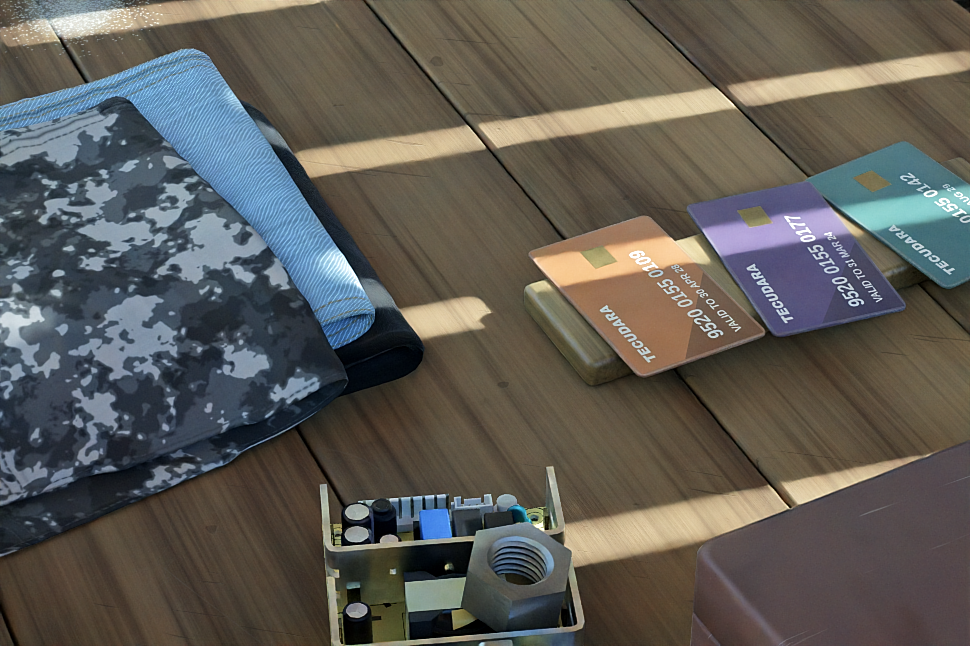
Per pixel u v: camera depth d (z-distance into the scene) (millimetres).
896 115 959
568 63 994
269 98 972
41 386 780
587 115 960
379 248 884
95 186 854
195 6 1034
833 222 873
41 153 867
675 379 819
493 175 924
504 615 675
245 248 813
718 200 884
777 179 921
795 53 999
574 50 1002
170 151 865
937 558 614
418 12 1029
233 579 738
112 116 880
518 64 993
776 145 945
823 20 1022
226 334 794
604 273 848
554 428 798
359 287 816
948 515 628
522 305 855
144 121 881
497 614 677
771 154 936
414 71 989
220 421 784
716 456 786
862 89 976
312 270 815
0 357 787
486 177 923
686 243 866
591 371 810
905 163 906
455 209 905
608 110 963
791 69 989
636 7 1035
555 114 961
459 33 1014
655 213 902
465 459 785
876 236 867
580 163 931
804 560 614
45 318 794
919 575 609
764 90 975
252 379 789
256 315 796
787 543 619
